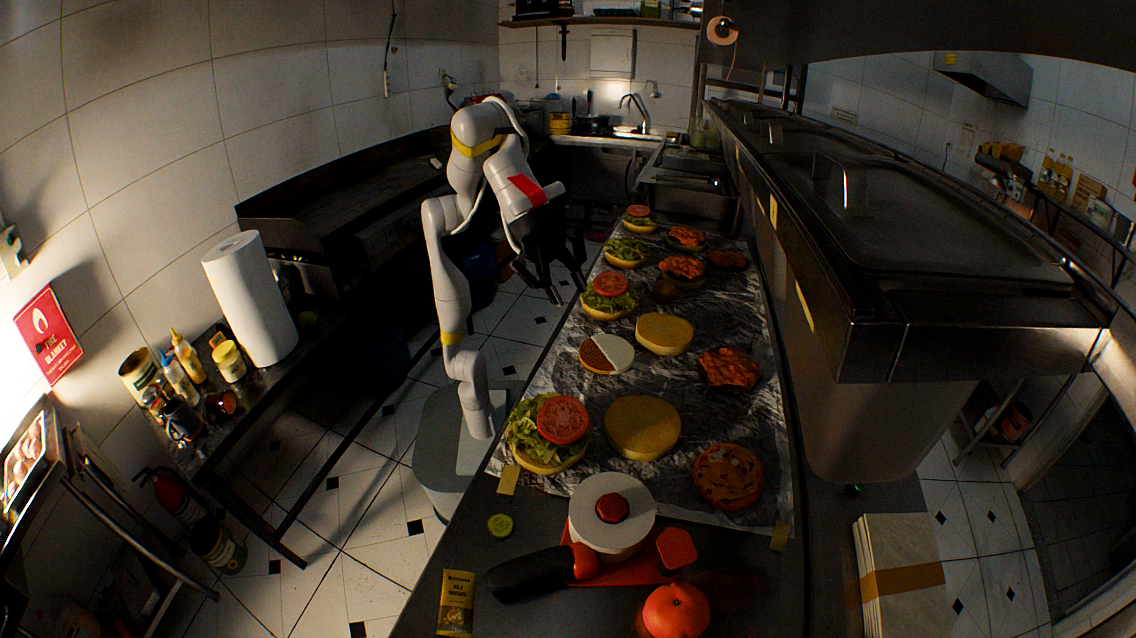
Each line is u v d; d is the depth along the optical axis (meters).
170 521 0.820
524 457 0.455
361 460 1.387
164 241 0.807
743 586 0.341
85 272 0.484
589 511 0.377
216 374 0.877
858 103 2.155
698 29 2.233
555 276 2.642
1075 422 0.655
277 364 0.940
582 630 0.313
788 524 0.398
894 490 0.410
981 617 0.594
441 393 1.332
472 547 0.387
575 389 0.601
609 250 0.920
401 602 0.944
